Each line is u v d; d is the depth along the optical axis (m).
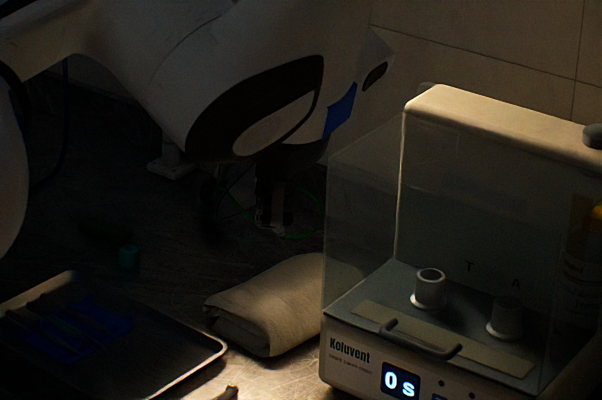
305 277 1.666
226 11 0.896
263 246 1.829
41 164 2.045
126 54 0.894
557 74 1.637
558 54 1.628
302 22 0.875
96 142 2.123
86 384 1.515
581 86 1.621
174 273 1.756
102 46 0.911
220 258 1.796
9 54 0.827
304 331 1.595
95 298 1.690
